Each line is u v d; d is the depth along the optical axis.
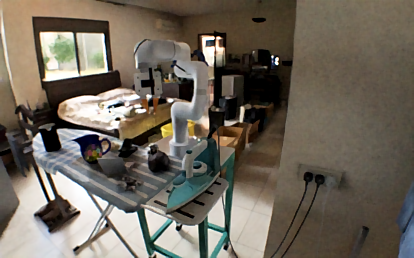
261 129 3.766
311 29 0.631
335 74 0.642
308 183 0.810
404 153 0.602
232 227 1.627
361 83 0.611
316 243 0.880
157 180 0.759
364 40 0.565
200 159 0.770
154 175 0.791
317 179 0.750
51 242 1.337
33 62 3.069
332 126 0.700
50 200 1.708
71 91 3.723
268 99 5.839
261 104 4.689
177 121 0.964
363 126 0.648
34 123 2.991
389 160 0.634
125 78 5.122
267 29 5.619
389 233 0.700
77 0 3.453
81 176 0.760
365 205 0.721
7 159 2.112
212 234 1.556
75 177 0.751
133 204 0.625
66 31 3.509
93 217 1.661
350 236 0.789
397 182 0.638
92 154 0.826
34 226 1.457
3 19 1.921
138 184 0.710
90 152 0.819
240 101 5.462
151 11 5.425
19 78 2.290
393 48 0.530
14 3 2.508
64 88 3.584
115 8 4.313
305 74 0.688
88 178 0.750
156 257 1.335
